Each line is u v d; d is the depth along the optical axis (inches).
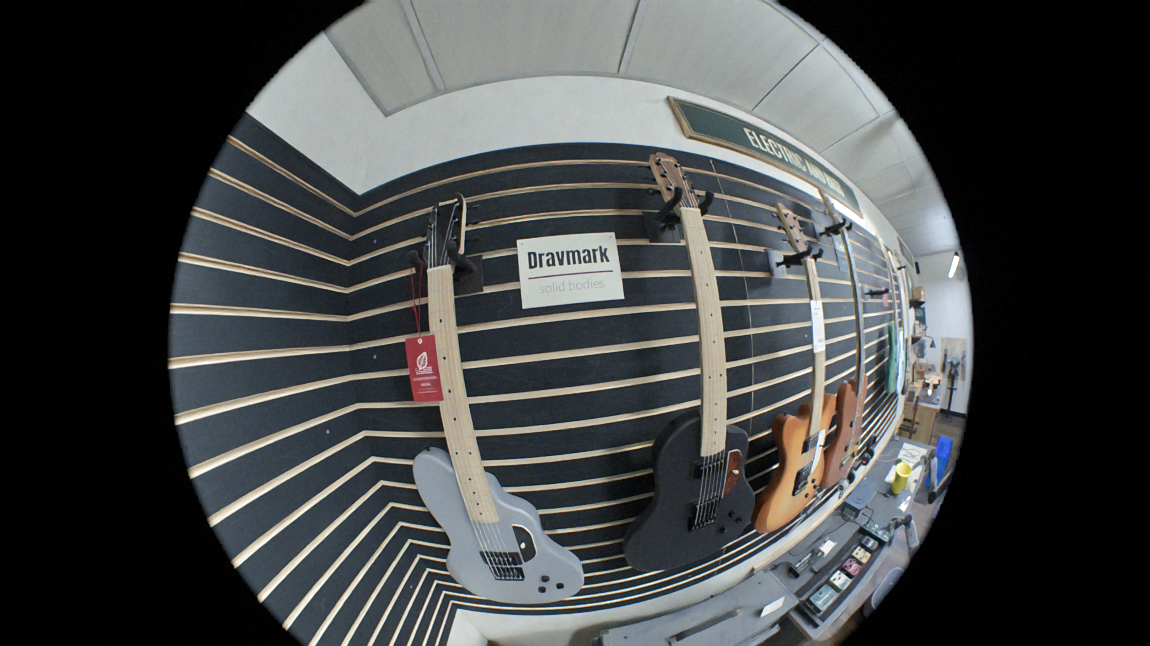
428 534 19.56
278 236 7.94
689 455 15.82
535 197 19.11
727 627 10.95
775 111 17.53
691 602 23.68
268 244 7.03
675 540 16.15
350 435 16.46
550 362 19.74
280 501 5.72
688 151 20.57
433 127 18.49
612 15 8.18
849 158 16.78
